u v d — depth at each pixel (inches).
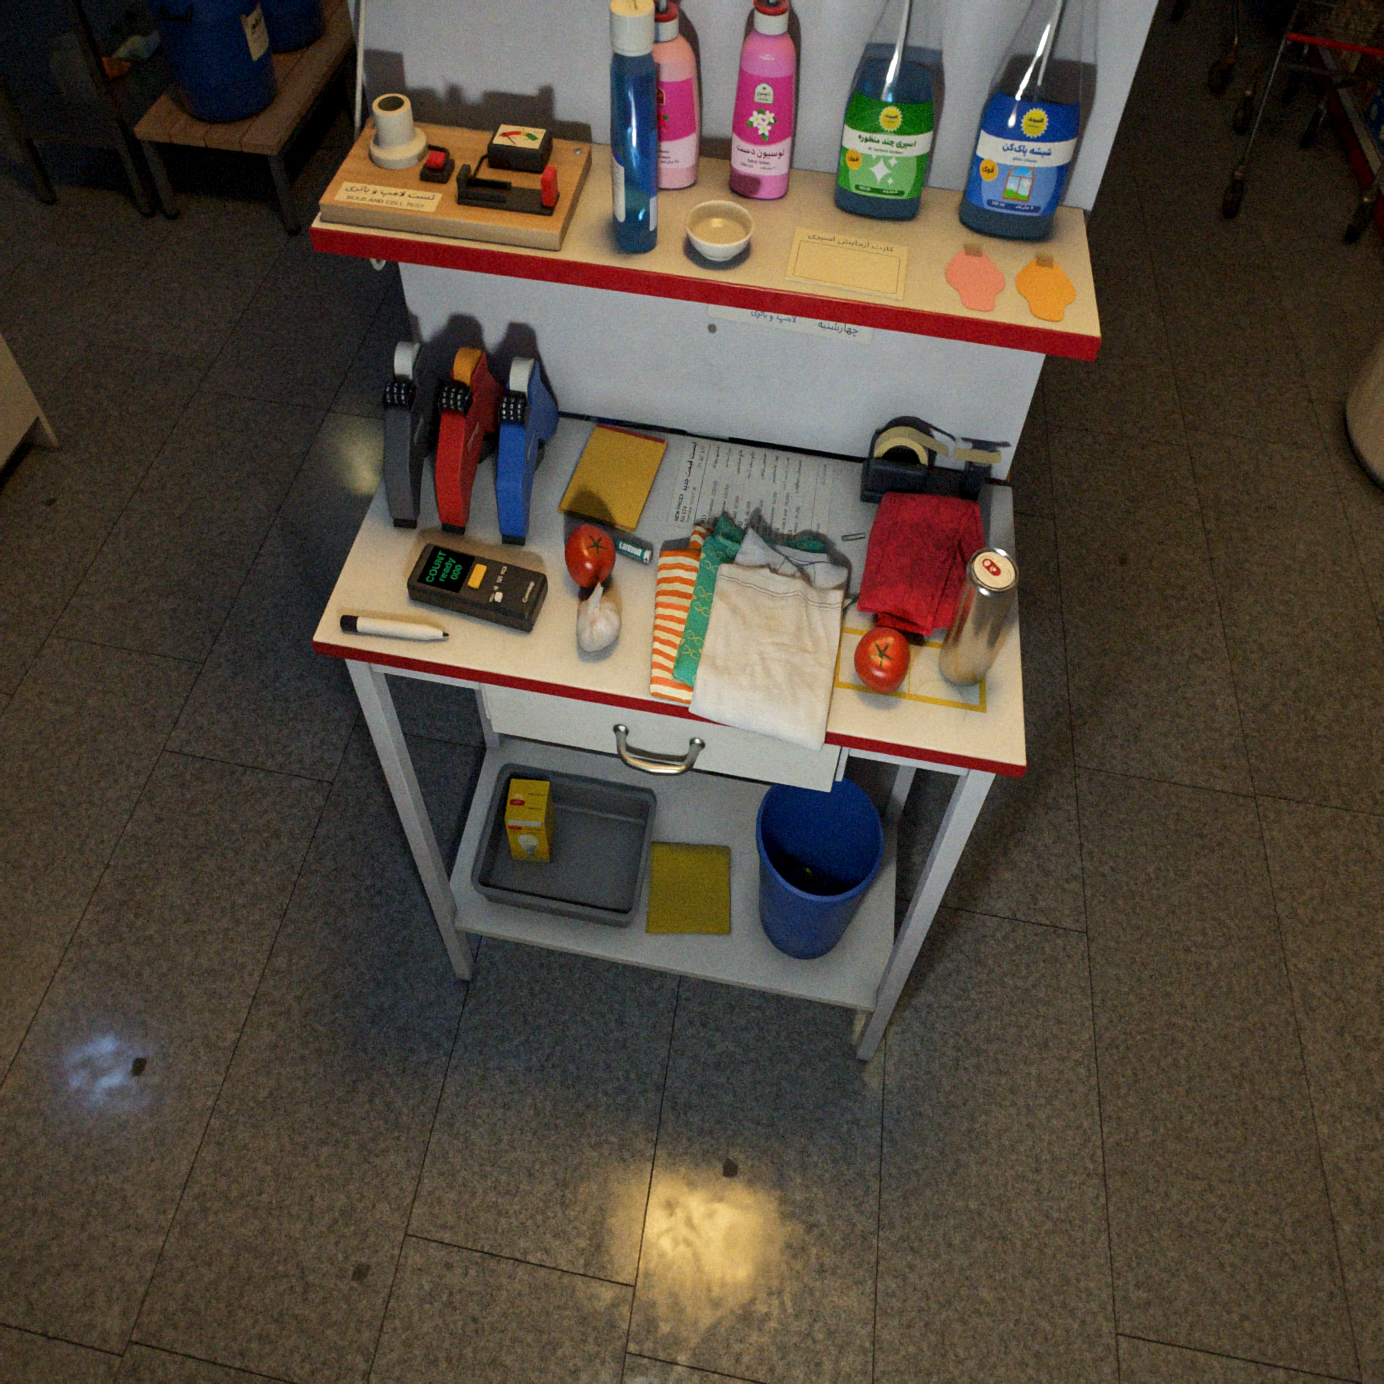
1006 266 38.92
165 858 78.88
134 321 114.61
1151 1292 64.52
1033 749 86.70
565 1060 71.53
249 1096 69.45
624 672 44.95
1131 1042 73.28
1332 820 83.73
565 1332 62.49
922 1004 74.45
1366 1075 72.36
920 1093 70.99
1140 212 132.56
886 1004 64.28
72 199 127.71
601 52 40.25
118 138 118.52
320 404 107.70
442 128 41.91
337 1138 68.19
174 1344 61.37
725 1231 65.87
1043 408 110.61
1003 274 38.63
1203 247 128.65
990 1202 67.24
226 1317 62.25
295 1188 66.40
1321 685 91.29
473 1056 71.47
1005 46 37.57
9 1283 62.79
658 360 50.41
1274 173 139.15
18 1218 64.80
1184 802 84.27
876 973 66.38
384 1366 61.16
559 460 52.04
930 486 50.76
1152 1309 63.99
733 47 39.28
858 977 66.20
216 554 95.96
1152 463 106.43
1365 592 97.55
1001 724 44.03
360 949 75.42
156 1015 72.24
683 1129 69.25
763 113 38.34
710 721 44.54
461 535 49.07
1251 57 158.01
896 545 47.89
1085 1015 74.29
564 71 41.04
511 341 51.09
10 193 128.17
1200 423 110.14
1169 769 86.00
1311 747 87.61
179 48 111.88
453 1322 62.57
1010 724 44.05
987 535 50.07
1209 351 117.06
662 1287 64.00
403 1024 72.52
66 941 74.97
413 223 38.74
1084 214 41.52
